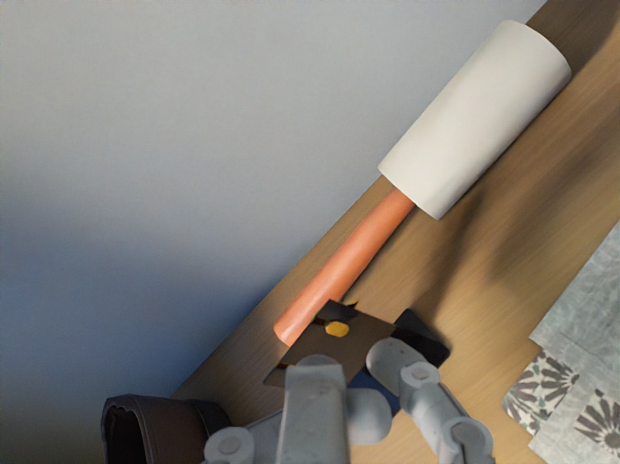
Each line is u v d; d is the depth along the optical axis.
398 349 0.195
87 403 0.402
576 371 0.190
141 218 0.297
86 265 0.306
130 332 0.362
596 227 0.208
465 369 0.228
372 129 0.314
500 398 0.211
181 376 0.423
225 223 0.324
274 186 0.317
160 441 0.283
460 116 0.229
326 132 0.303
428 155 0.235
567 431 0.186
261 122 0.282
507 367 0.214
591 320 0.193
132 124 0.255
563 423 0.188
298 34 0.254
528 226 0.231
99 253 0.303
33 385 0.364
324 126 0.299
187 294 0.357
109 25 0.219
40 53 0.216
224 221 0.322
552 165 0.233
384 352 0.196
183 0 0.223
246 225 0.332
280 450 0.109
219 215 0.317
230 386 0.350
